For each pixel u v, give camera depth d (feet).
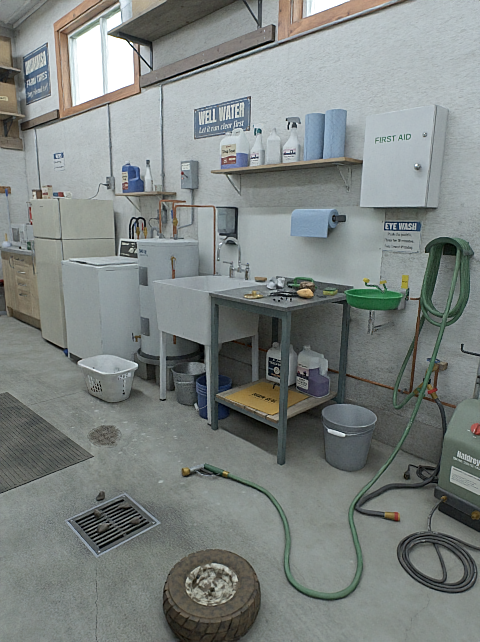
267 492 7.014
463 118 6.960
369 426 7.544
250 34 9.594
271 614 4.931
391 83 7.689
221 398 8.842
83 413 9.880
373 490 7.211
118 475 7.535
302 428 9.309
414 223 7.742
